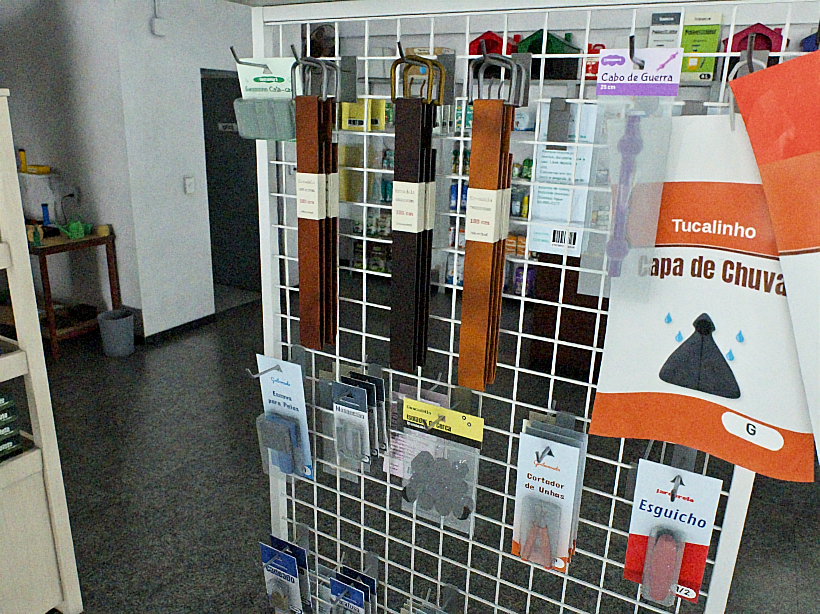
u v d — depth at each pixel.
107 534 2.752
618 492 3.181
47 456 2.102
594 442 3.665
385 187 6.679
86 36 4.413
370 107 0.917
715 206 0.636
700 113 0.674
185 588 2.459
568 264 4.355
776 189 0.537
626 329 0.717
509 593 2.487
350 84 0.876
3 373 1.939
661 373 0.699
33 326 1.986
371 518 2.922
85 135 4.672
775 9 4.870
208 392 4.151
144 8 4.411
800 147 0.523
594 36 5.653
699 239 0.652
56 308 5.094
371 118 0.965
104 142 4.585
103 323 4.586
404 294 0.800
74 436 3.550
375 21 6.562
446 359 4.830
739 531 0.756
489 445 3.598
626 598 0.860
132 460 3.331
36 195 5.161
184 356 4.731
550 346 4.575
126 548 2.669
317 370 4.554
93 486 3.093
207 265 5.341
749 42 0.538
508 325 5.648
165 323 5.050
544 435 0.802
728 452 0.690
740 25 5.051
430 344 5.131
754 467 0.679
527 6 0.732
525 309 6.126
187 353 4.789
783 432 0.649
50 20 4.561
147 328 4.902
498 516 2.964
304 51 6.472
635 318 0.707
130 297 4.867
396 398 1.019
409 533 2.826
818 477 3.362
